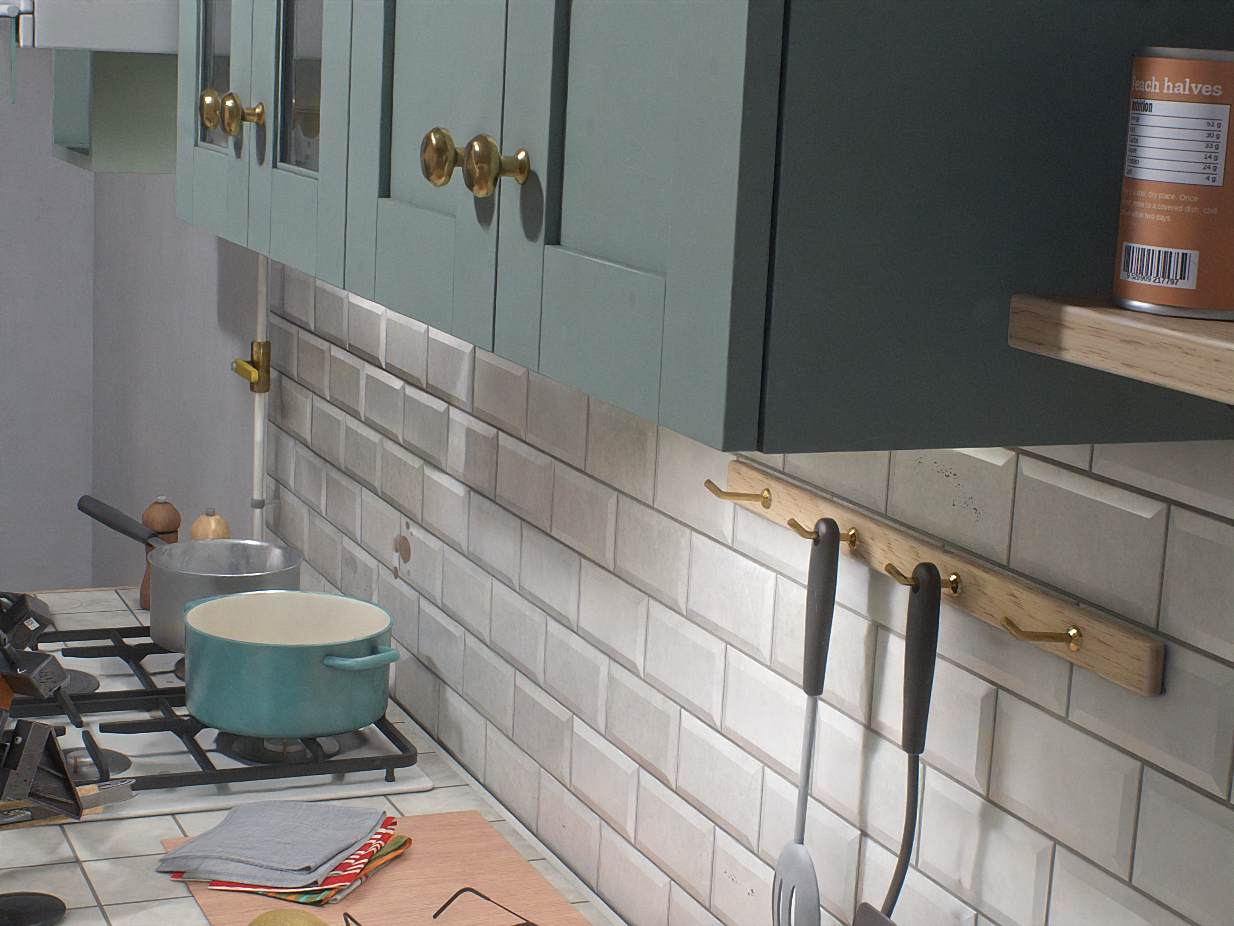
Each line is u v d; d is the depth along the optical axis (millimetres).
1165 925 1211
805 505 1557
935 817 1432
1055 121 1013
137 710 2418
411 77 1390
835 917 1566
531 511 2086
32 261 4192
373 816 2059
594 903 1959
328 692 2214
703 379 993
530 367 1191
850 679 1530
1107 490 1252
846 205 977
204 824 2104
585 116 1131
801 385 986
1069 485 1284
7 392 4221
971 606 1361
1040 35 1000
